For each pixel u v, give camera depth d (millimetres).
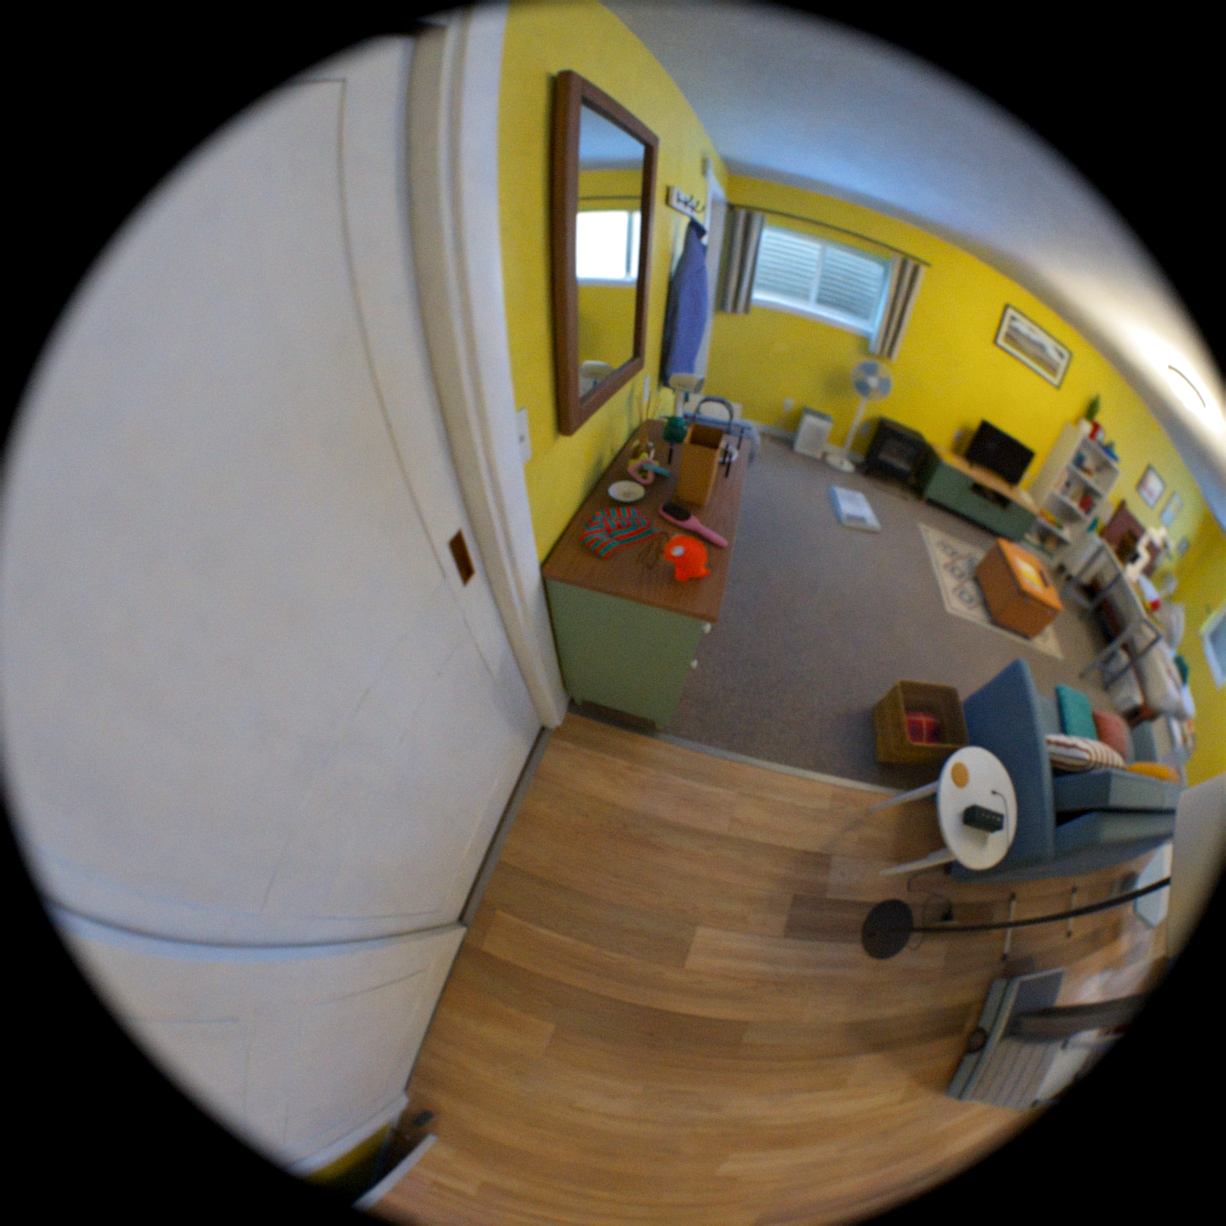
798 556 2241
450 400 506
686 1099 655
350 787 526
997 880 940
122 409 86
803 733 1574
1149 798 406
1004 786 899
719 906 1158
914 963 907
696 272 1147
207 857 232
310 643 413
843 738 1556
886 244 1504
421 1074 625
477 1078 666
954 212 677
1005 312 1364
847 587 2111
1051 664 1816
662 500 1149
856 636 1898
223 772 280
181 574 210
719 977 989
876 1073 592
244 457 247
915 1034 674
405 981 657
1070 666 1807
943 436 2539
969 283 1384
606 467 1268
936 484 2573
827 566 2207
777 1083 664
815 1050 743
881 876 1175
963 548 2487
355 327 307
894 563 2282
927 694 1499
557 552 997
